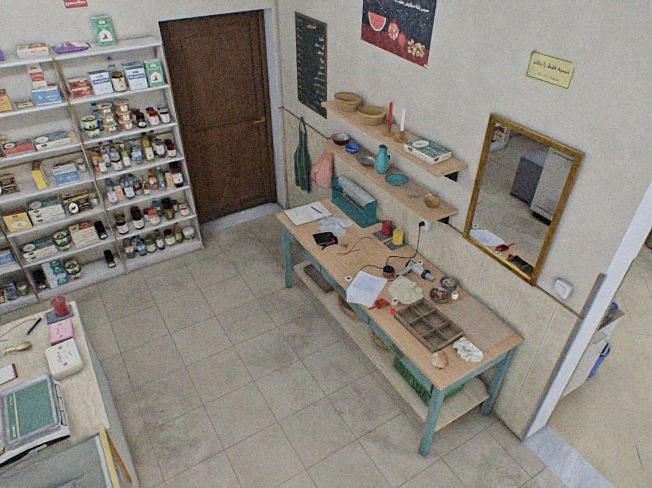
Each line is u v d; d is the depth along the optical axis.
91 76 3.515
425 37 2.747
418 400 3.182
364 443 3.172
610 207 2.121
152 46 3.787
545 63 2.162
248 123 4.832
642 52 1.809
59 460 2.191
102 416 2.296
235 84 4.545
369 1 3.066
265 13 4.259
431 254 3.382
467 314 3.012
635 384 3.553
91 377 2.475
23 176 3.800
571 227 2.326
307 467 3.040
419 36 2.785
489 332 2.865
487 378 3.292
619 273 2.357
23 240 4.070
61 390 2.372
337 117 3.874
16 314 4.098
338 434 3.222
